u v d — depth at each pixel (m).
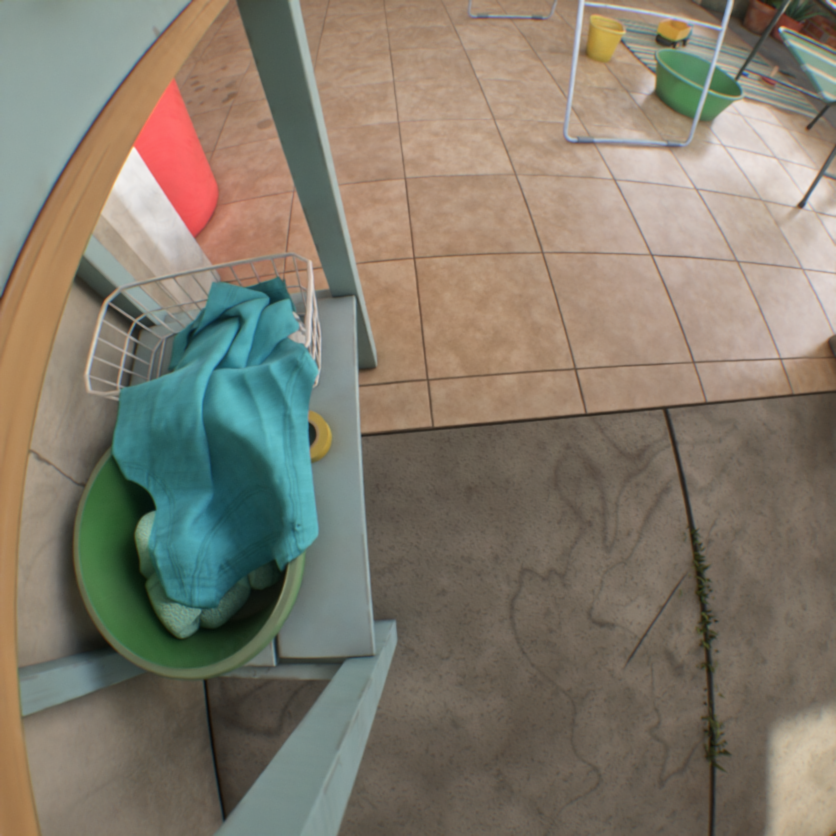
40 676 0.248
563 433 0.719
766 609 0.599
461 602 0.630
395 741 0.555
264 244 0.871
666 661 0.583
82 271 0.389
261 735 0.554
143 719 0.408
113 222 0.459
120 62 0.058
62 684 0.270
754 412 0.728
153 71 0.074
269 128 1.037
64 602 0.336
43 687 0.247
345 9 1.408
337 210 0.387
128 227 0.496
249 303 0.436
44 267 0.051
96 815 0.268
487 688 0.584
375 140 0.993
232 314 0.436
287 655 0.393
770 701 0.538
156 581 0.362
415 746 0.552
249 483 0.388
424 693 0.583
